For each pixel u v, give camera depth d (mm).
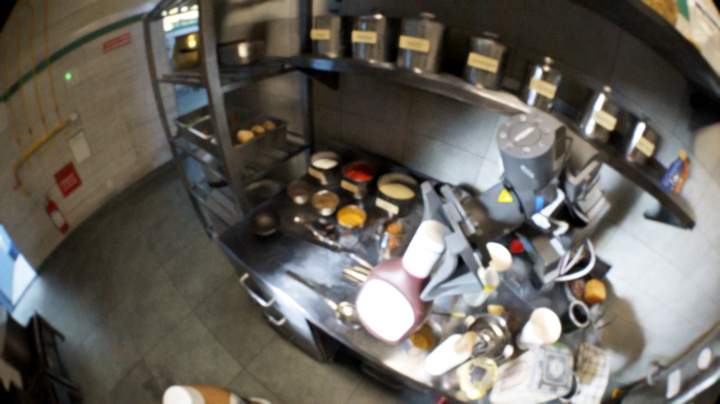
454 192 270
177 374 949
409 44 499
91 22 773
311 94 982
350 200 945
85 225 1568
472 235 218
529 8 424
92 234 1549
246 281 849
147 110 1937
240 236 769
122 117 1680
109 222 1719
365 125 974
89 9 650
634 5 130
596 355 412
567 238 371
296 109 1132
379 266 345
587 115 374
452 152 833
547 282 522
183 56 844
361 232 826
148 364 923
